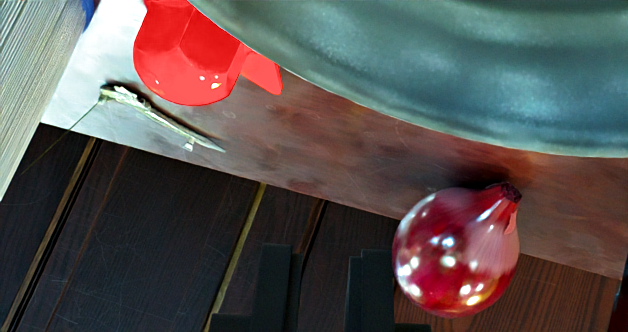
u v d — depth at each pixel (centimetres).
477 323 143.8
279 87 51.9
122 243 148.6
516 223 55.9
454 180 57.9
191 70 45.5
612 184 52.9
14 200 154.7
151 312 144.2
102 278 146.5
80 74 60.2
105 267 147.1
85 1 50.9
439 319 144.2
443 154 55.5
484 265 54.6
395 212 64.2
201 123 61.2
